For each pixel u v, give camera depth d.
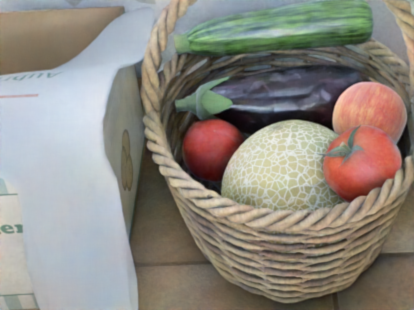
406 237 0.752
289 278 0.634
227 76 0.805
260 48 0.729
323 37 0.723
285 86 0.713
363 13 0.717
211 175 0.709
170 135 0.709
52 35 0.806
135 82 0.837
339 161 0.587
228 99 0.713
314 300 0.690
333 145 0.600
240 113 0.718
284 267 0.610
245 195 0.635
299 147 0.630
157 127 0.647
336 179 0.588
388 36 0.849
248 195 0.633
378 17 0.833
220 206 0.569
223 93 0.716
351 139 0.590
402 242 0.746
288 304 0.687
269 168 0.625
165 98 0.719
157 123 0.658
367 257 0.657
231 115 0.721
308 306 0.684
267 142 0.641
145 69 0.640
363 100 0.658
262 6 0.819
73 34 0.806
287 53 0.814
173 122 0.725
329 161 0.595
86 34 0.807
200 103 0.719
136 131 0.826
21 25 0.796
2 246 0.628
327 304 0.685
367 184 0.580
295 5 0.723
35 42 0.811
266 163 0.628
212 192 0.575
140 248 0.751
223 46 0.726
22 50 0.817
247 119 0.722
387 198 0.570
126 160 0.755
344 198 0.602
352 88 0.674
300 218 0.551
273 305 0.686
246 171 0.638
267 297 0.682
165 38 0.617
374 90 0.662
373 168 0.574
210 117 0.724
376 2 0.820
